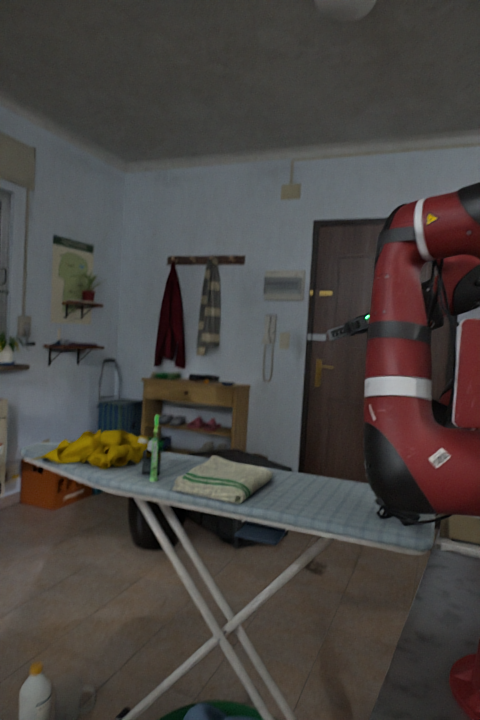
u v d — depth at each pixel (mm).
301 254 3666
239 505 1023
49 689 1390
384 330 808
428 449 752
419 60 2424
